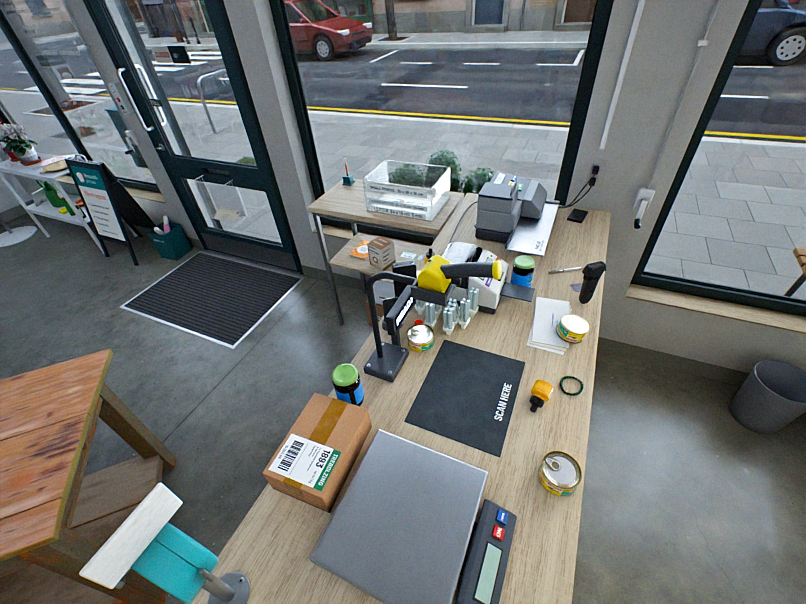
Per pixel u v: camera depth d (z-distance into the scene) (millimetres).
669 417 1998
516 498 866
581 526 1648
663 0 1314
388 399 1087
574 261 1511
